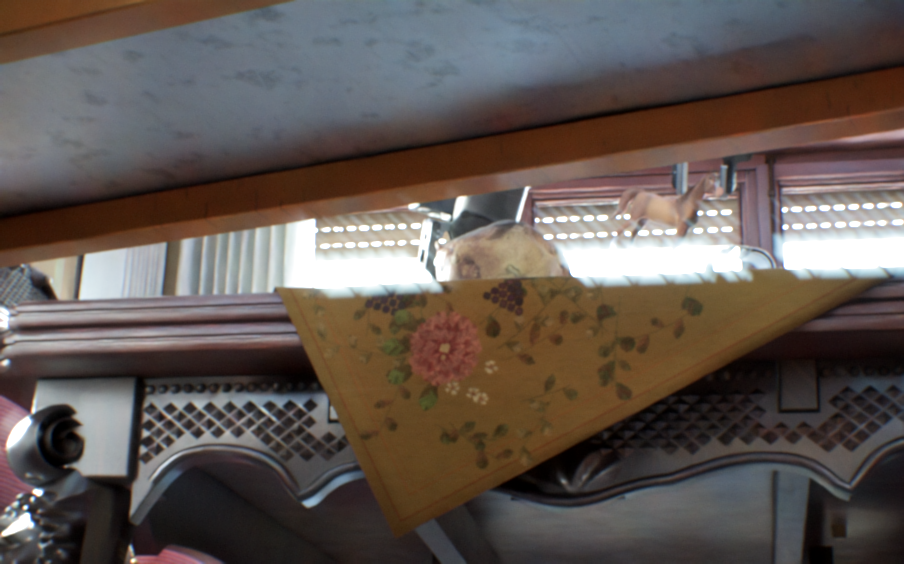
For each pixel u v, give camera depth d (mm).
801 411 1490
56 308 1565
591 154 1098
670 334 1442
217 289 4464
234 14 984
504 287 1484
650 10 967
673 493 2084
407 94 1083
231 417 1586
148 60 1044
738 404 1500
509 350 1464
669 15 972
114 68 1057
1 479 1959
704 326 1439
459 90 1075
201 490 2003
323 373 1489
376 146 1165
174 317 1540
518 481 1513
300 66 1047
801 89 1047
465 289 1490
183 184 1241
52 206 1291
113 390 1606
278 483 2083
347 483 2073
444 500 1428
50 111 1122
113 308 1555
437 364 1472
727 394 1505
